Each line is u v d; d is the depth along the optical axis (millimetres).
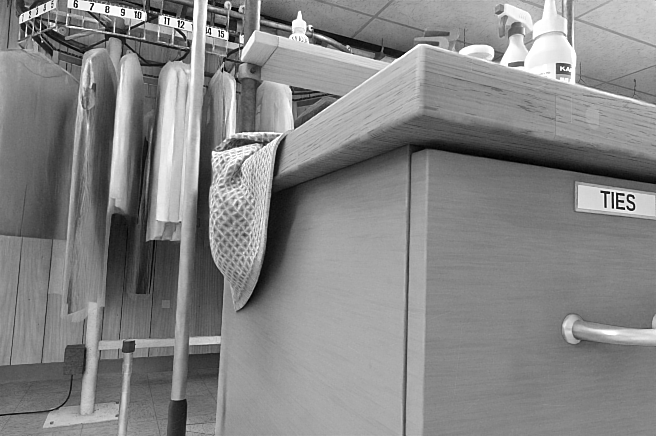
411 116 244
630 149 307
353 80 836
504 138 277
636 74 4002
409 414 280
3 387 2547
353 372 343
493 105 258
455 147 303
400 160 303
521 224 310
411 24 3273
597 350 334
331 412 372
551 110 277
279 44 714
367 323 329
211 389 2620
